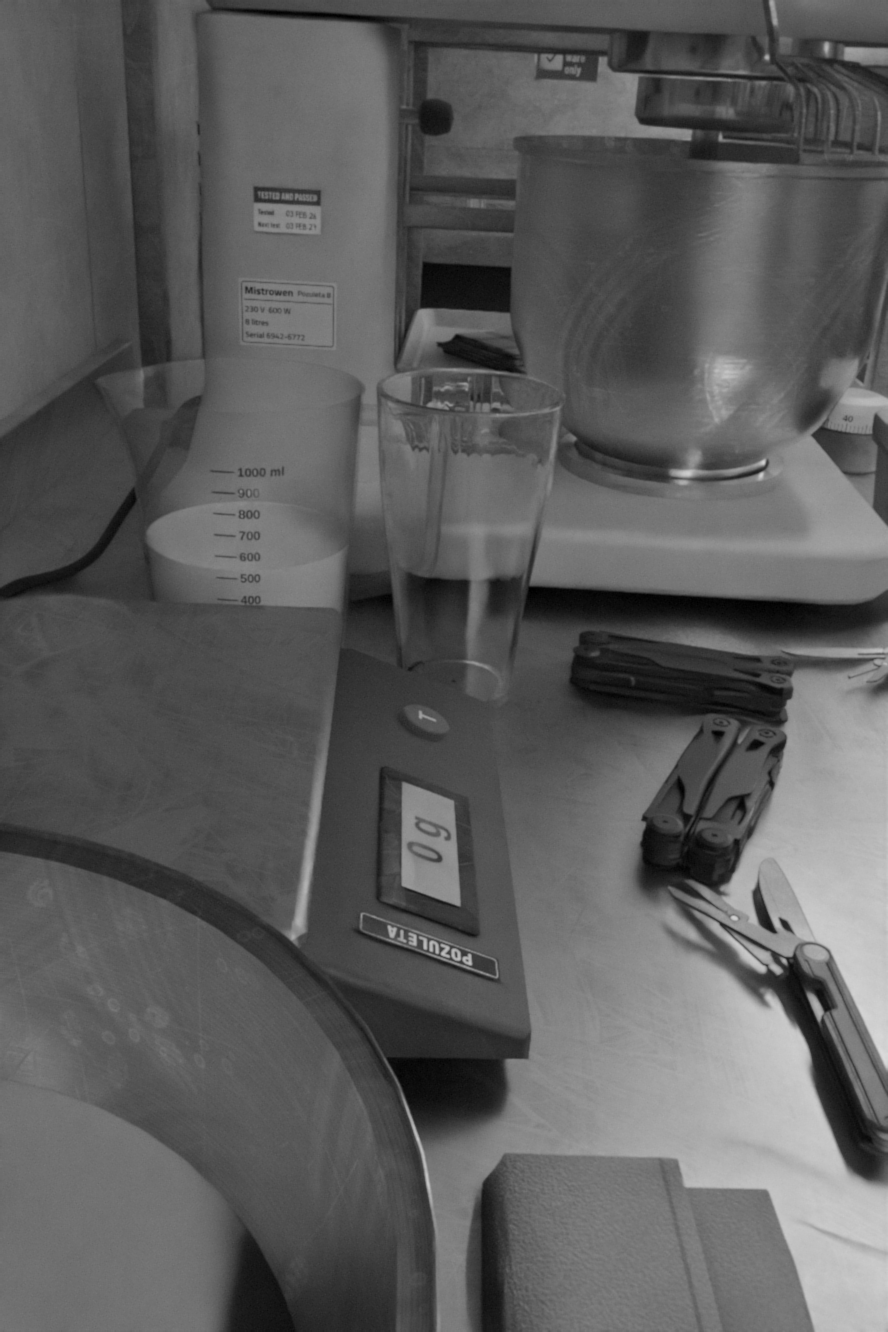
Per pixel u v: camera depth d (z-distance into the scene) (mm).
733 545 736
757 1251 336
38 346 957
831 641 730
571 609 754
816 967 440
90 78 1038
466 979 398
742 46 689
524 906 484
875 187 700
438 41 1064
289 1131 285
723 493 799
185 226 1391
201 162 744
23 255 914
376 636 704
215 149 730
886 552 745
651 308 712
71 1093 330
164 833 400
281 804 419
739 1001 440
